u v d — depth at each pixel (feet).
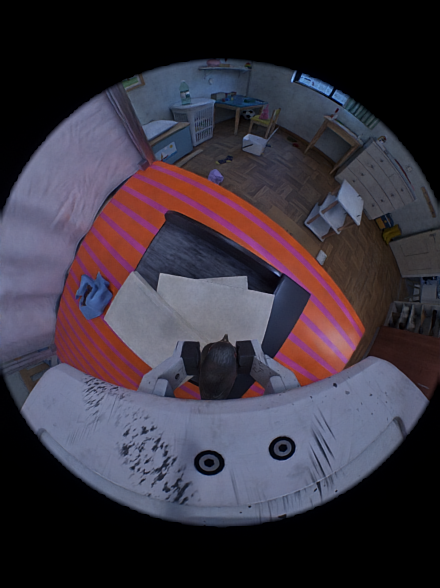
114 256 0.910
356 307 3.639
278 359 0.965
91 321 0.912
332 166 3.509
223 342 0.227
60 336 0.894
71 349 0.904
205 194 0.921
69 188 0.424
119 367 0.929
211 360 0.207
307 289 0.959
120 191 0.892
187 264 0.904
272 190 3.460
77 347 0.908
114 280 0.914
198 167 3.373
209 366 0.221
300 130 2.809
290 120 2.506
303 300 0.699
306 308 0.962
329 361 0.985
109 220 0.898
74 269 0.892
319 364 0.981
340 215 2.655
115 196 0.891
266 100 1.807
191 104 1.377
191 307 0.635
